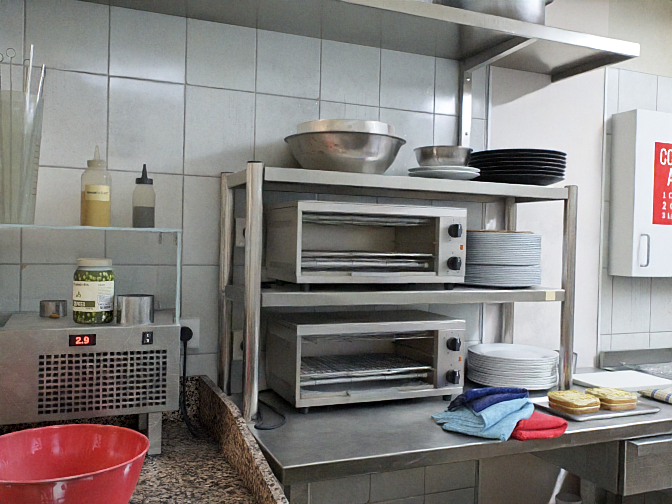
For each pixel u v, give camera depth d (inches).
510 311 84.52
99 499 37.54
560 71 86.32
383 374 67.31
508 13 70.12
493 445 56.14
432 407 67.05
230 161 71.01
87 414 51.91
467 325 83.95
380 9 61.92
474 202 83.95
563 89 89.42
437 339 68.63
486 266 72.63
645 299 96.56
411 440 55.66
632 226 89.30
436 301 67.51
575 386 78.76
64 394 51.20
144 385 54.77
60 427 45.68
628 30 93.98
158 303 64.60
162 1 64.12
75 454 45.58
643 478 63.89
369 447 53.50
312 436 56.14
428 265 70.12
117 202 66.41
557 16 88.71
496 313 85.75
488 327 85.28
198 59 69.37
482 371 75.96
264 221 72.71
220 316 69.51
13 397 49.75
